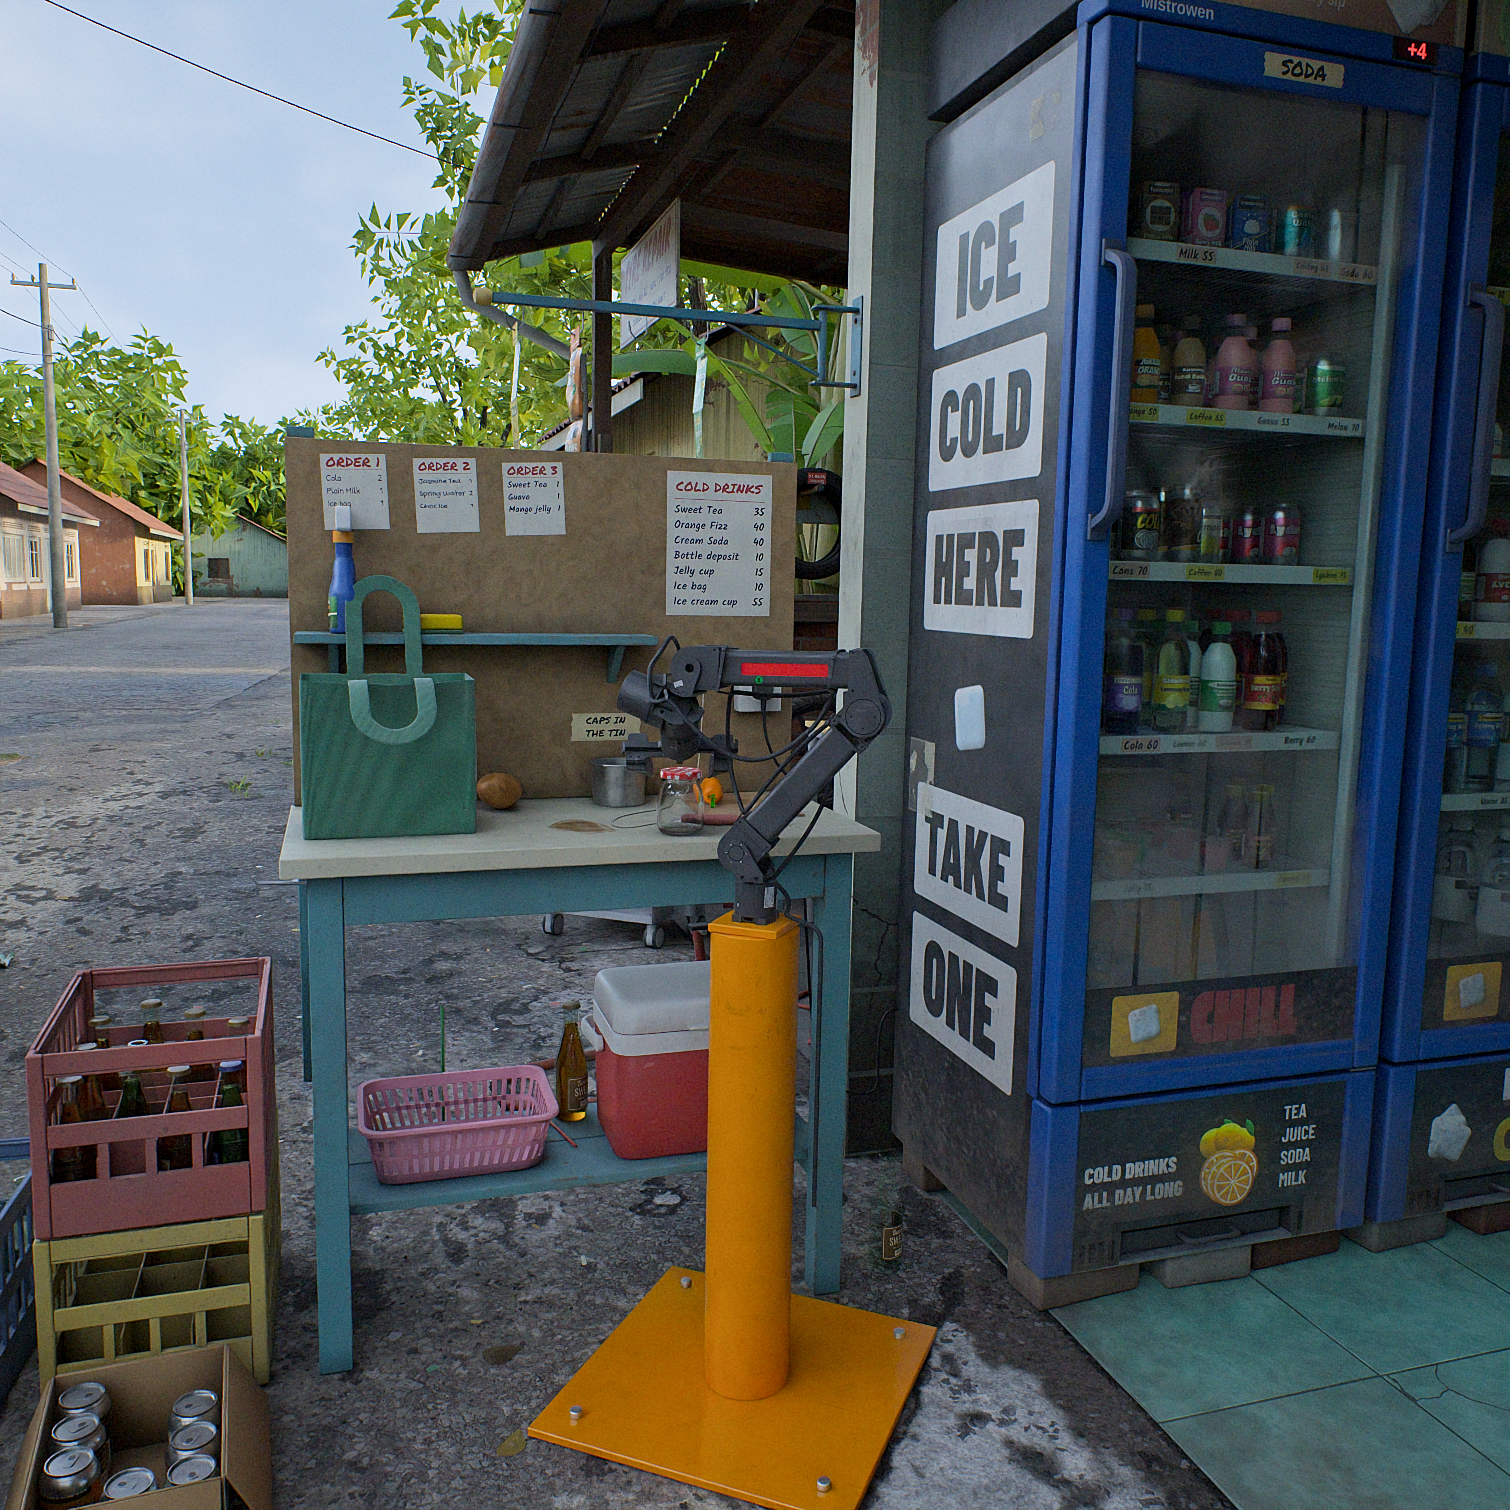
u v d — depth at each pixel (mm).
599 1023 2212
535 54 3330
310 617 2158
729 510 2357
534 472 2241
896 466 2534
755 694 1834
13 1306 1884
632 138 4582
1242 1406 1897
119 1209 1793
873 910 2643
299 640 2054
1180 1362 2000
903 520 2554
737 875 1790
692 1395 1871
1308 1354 2028
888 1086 2705
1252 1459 1779
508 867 1881
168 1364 1750
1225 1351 2032
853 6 3566
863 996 2661
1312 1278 2254
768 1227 1834
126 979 2134
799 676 1751
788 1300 1886
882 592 2559
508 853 1878
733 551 2369
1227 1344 2051
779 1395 1875
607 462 2278
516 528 2243
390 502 2174
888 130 2442
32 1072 1735
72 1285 2006
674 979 2223
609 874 1964
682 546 2339
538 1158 2094
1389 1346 2054
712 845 1974
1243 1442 1815
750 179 5061
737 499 2359
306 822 1909
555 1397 1860
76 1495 1531
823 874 2075
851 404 2575
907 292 2494
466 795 1978
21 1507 1462
